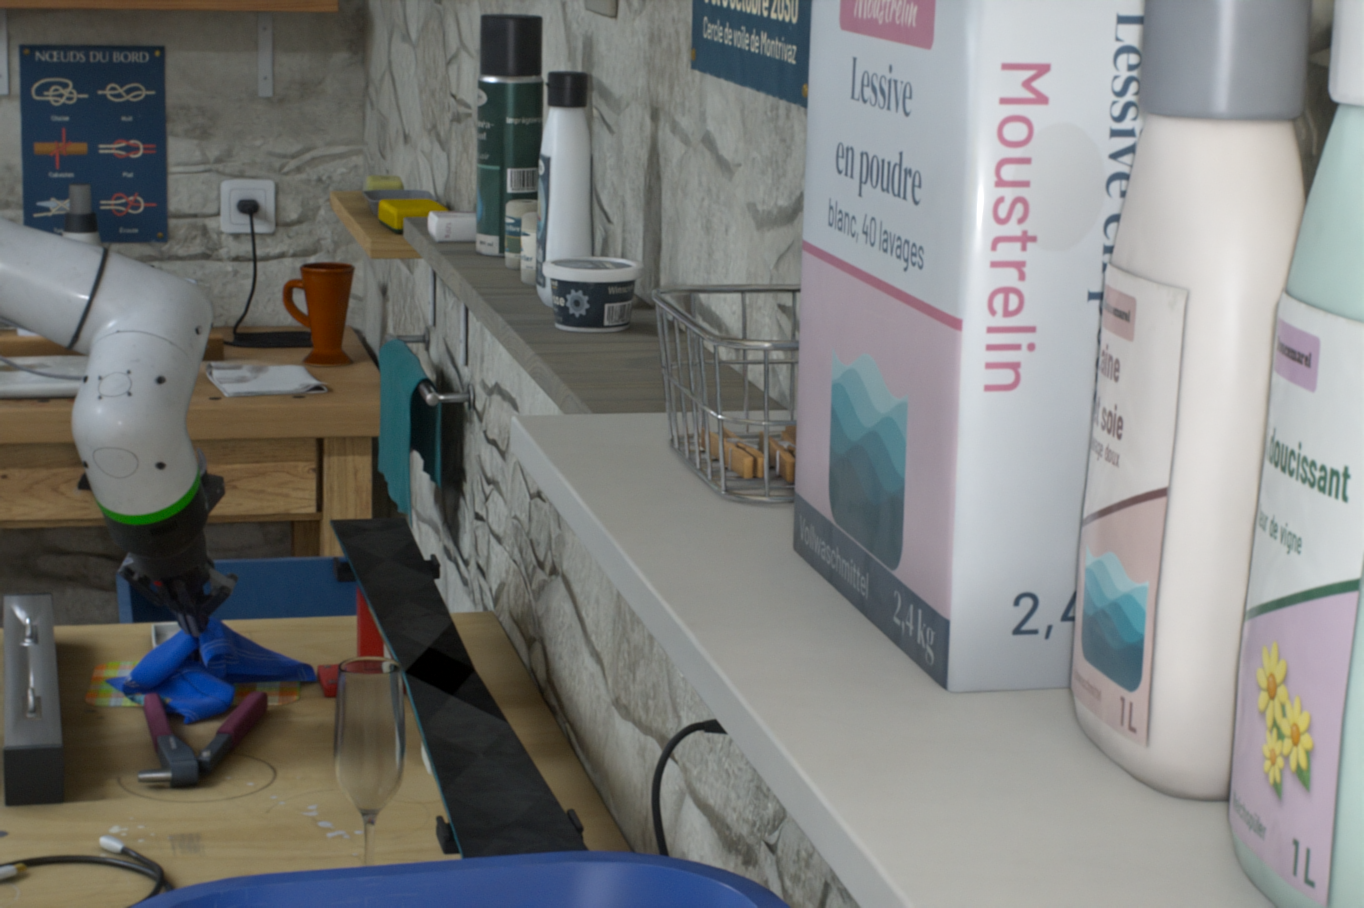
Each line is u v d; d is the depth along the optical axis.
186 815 2.527
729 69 2.045
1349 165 0.729
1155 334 0.859
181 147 4.477
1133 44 0.945
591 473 1.321
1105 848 0.830
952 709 0.964
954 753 0.916
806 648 1.034
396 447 3.566
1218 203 0.843
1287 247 0.842
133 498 2.614
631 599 1.154
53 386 3.909
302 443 3.989
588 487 1.291
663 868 1.476
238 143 4.496
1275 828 0.767
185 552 2.712
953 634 0.978
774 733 0.932
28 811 2.527
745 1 1.993
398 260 4.099
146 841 2.458
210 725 2.790
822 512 1.133
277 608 3.815
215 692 2.831
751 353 2.013
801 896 1.909
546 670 2.908
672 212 2.262
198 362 2.663
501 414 3.168
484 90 2.570
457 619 3.202
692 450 1.359
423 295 3.826
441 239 2.687
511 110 2.563
